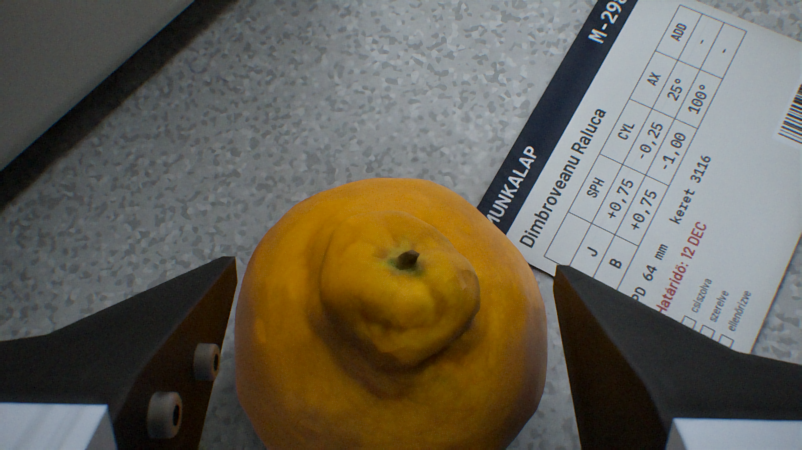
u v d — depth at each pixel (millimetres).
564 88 215
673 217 198
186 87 226
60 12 184
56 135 223
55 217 214
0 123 192
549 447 181
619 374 101
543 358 149
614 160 205
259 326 136
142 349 96
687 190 201
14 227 214
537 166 207
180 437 108
